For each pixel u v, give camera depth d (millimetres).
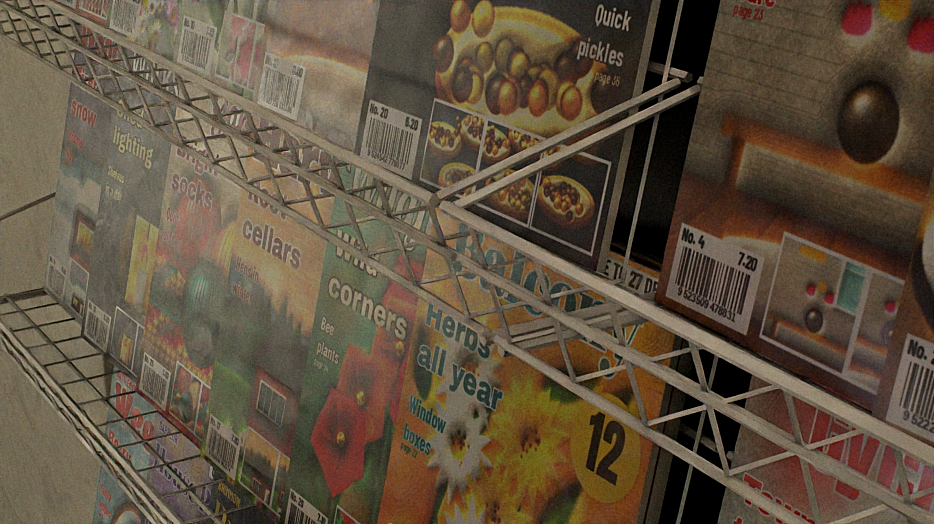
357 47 889
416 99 830
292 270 1090
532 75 753
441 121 812
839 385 592
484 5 785
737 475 730
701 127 660
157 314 1273
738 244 640
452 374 899
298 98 939
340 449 1024
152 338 1279
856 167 589
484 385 874
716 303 649
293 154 761
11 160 1914
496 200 773
